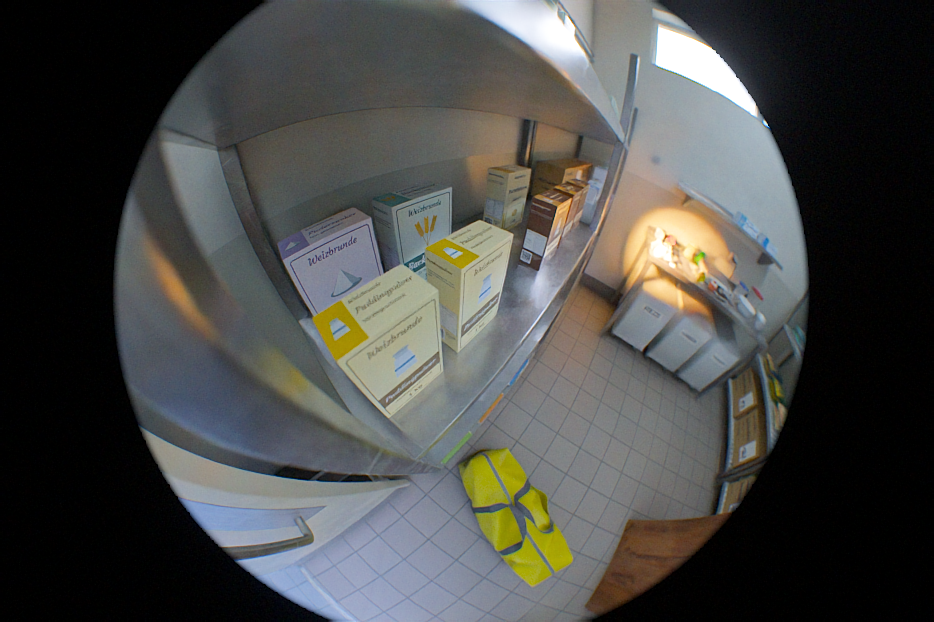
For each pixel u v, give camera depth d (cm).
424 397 33.8
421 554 59.7
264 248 30.1
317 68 5.9
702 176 83.7
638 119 99.3
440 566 54.7
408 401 33.1
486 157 73.8
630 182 134.4
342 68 7.1
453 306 32.4
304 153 30.5
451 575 50.4
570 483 88.8
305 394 7.1
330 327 19.3
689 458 75.8
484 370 38.0
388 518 74.1
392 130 42.4
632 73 35.4
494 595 39.1
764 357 66.9
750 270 73.4
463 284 28.9
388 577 45.2
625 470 87.1
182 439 17.4
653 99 79.9
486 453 86.2
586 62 8.8
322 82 8.6
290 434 5.5
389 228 40.1
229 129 8.9
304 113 18.6
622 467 89.2
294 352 49.5
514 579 46.7
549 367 150.0
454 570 53.0
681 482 64.7
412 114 43.3
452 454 91.9
